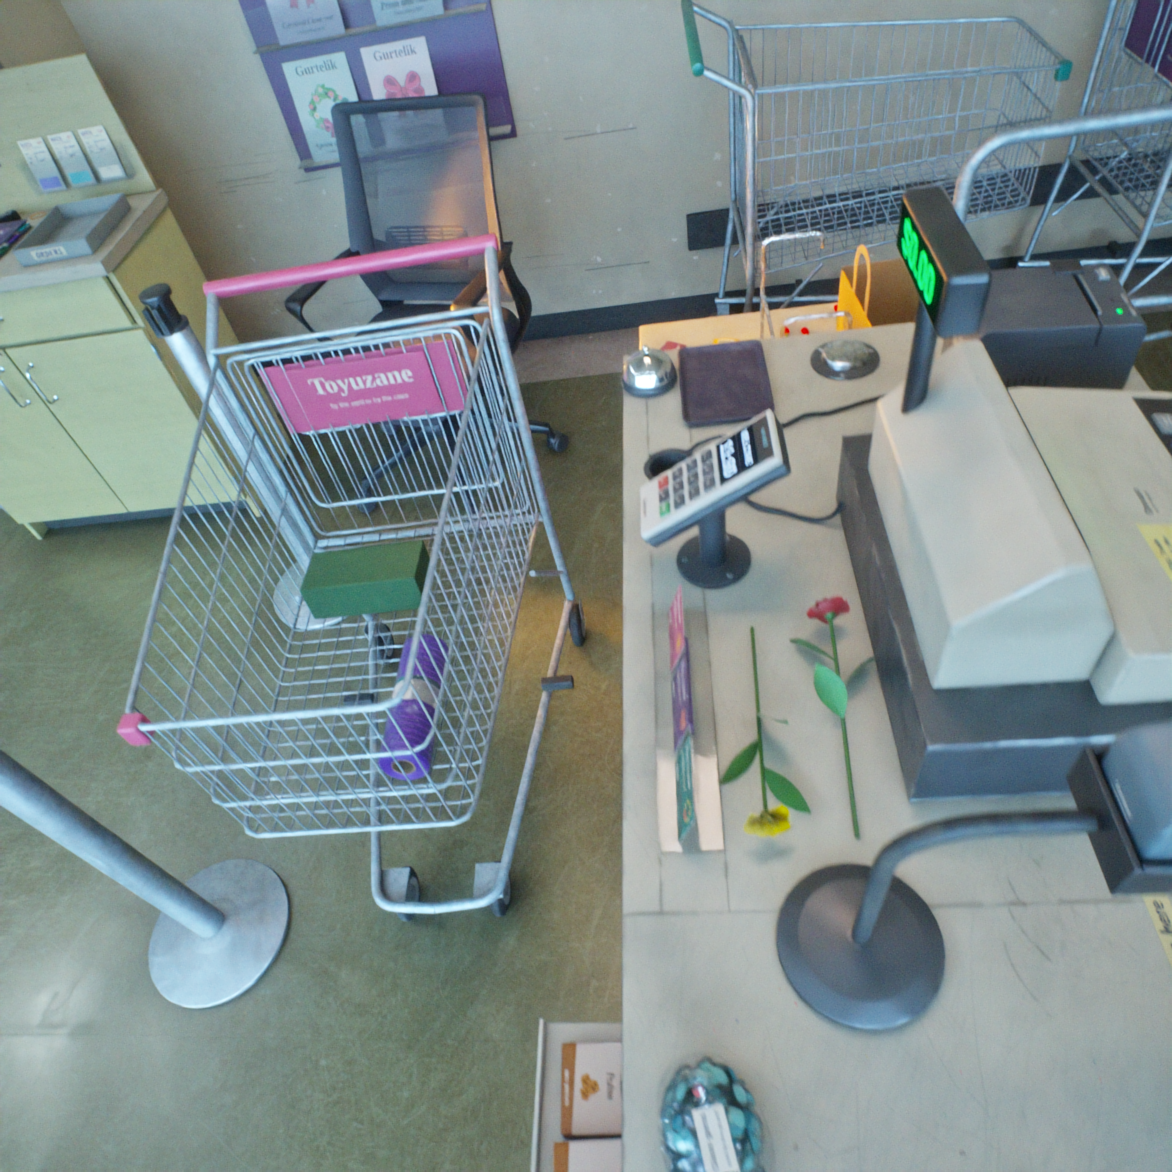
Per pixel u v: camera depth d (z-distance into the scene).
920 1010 0.626
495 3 2.263
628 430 1.162
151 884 1.504
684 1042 0.647
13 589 2.623
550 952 1.611
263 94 2.459
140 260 2.126
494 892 1.546
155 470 2.492
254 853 1.858
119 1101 1.552
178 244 2.298
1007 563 0.621
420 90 2.409
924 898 0.689
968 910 0.677
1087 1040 0.604
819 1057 0.625
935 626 0.679
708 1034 0.648
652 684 0.875
